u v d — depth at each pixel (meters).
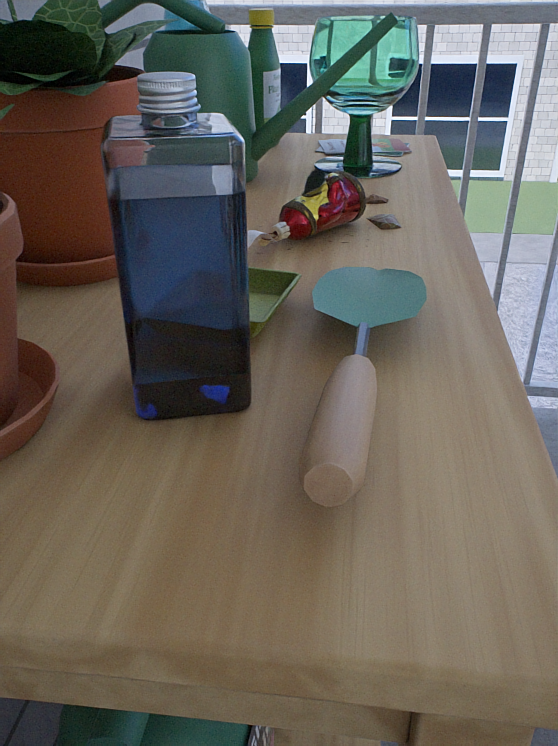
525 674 0.230
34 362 0.390
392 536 0.286
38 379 0.386
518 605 0.255
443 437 0.348
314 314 0.476
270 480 0.318
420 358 0.420
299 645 0.240
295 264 0.559
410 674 0.233
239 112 0.740
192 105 0.308
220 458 0.333
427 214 0.675
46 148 0.459
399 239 0.611
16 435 0.328
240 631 0.245
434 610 0.253
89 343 0.439
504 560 0.274
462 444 0.342
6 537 0.287
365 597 0.258
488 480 0.318
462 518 0.296
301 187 0.765
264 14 0.867
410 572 0.269
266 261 0.566
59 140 0.458
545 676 0.230
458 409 0.370
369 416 0.312
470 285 0.519
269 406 0.373
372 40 0.701
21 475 0.323
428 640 0.242
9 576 0.268
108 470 0.325
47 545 0.283
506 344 0.436
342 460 0.267
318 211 0.592
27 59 0.432
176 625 0.247
